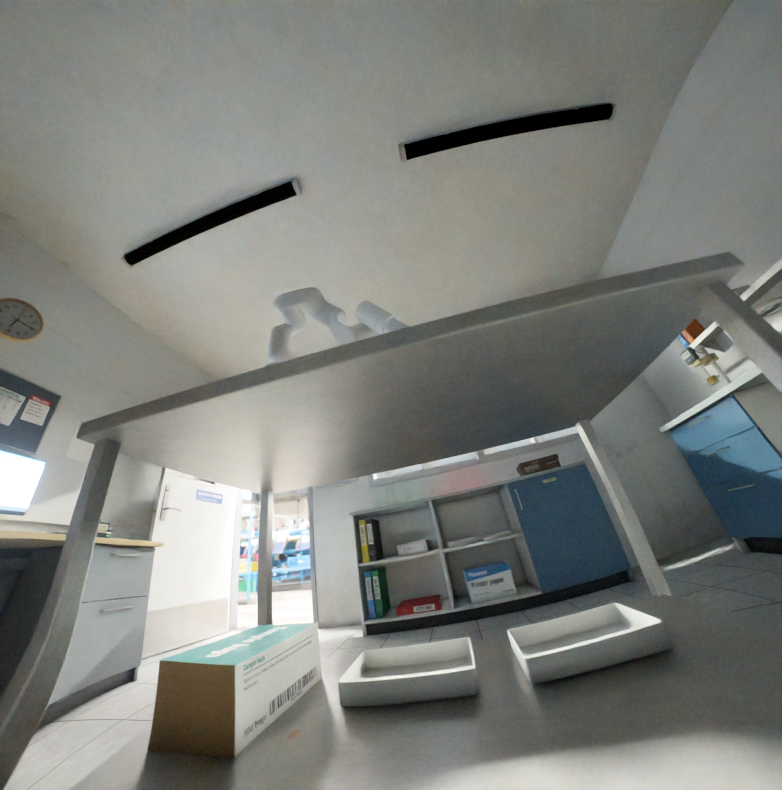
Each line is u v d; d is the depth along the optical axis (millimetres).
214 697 397
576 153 1724
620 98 1423
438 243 2256
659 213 1851
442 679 471
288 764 328
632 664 403
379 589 1868
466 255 2394
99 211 1547
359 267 2345
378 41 1152
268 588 911
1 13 902
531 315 417
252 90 1243
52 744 758
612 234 2353
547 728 319
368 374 488
